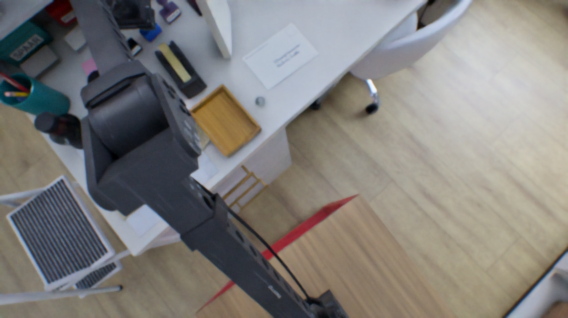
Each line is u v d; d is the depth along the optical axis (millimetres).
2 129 1519
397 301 553
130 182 201
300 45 689
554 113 1395
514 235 1301
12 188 1456
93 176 208
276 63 684
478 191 1344
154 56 704
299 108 662
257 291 297
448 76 1456
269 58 687
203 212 233
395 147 1402
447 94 1438
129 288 1339
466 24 1504
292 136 1437
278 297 313
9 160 1485
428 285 556
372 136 1417
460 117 1414
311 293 563
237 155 648
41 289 1357
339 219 587
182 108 269
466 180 1356
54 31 731
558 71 1433
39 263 925
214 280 1327
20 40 672
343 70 674
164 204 218
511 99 1418
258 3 718
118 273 1354
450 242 1309
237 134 649
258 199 1387
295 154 1419
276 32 701
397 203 1352
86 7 345
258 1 719
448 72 1460
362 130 1425
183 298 1319
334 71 674
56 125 574
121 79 256
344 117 1442
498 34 1485
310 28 698
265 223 1364
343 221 586
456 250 1301
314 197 1376
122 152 255
